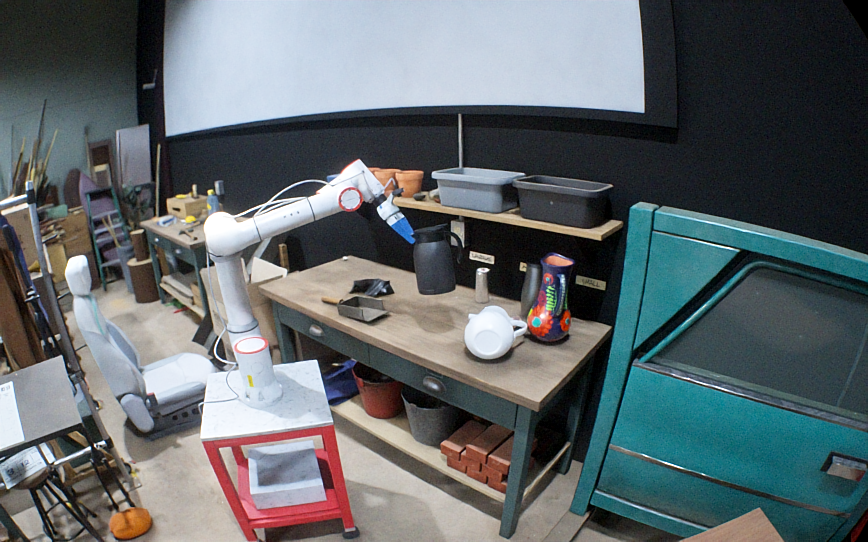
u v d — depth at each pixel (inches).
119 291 170.80
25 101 136.44
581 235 56.81
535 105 63.93
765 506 37.68
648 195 57.94
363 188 59.40
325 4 85.02
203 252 116.87
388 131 86.49
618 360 49.75
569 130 62.90
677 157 53.24
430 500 72.67
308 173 107.29
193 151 151.82
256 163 122.48
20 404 38.26
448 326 68.57
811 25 32.09
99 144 174.71
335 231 106.66
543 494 72.06
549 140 65.63
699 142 50.33
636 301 46.36
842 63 30.99
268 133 114.38
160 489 70.34
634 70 51.93
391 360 67.53
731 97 44.89
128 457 77.46
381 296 80.14
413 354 61.33
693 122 49.94
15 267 54.79
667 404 45.72
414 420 73.46
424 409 70.15
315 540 63.38
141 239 153.67
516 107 65.72
